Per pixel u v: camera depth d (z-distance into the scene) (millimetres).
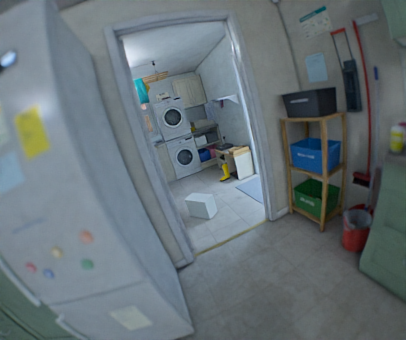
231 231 1752
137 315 631
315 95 997
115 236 521
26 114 334
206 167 3982
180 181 3629
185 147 3601
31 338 510
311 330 641
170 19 942
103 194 540
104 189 566
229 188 2712
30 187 382
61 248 456
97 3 735
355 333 495
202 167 3949
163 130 3385
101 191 534
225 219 1982
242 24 1120
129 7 827
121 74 942
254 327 787
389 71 638
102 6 757
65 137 401
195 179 3499
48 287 455
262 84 1307
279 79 1351
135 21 866
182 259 1442
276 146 1497
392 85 660
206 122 3747
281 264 1181
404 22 306
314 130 1492
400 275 488
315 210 1384
